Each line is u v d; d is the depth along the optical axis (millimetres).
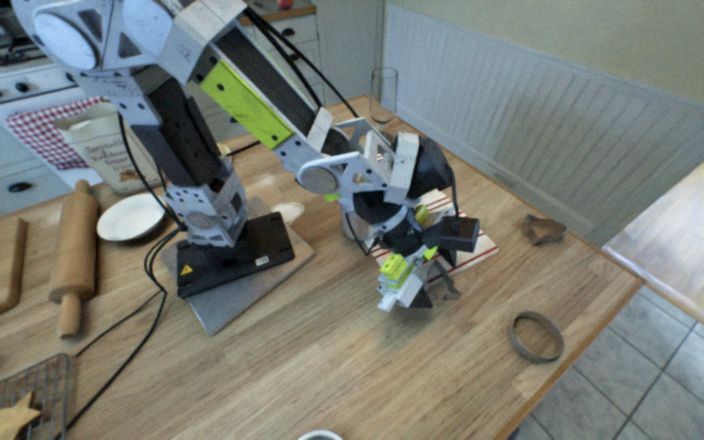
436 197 633
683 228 1688
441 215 415
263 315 465
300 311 468
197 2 216
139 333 450
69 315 433
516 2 1378
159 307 478
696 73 1005
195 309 461
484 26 1557
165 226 598
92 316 470
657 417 1089
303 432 361
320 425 366
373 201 350
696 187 1915
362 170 293
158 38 211
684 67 1022
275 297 485
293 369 410
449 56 1822
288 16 1770
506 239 556
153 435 363
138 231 578
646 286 1447
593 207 1488
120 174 621
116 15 204
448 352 421
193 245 535
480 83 1722
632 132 1220
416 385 393
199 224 401
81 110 1373
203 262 509
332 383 397
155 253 412
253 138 812
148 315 469
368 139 323
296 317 461
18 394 397
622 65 1158
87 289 474
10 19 1370
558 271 506
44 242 576
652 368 1200
